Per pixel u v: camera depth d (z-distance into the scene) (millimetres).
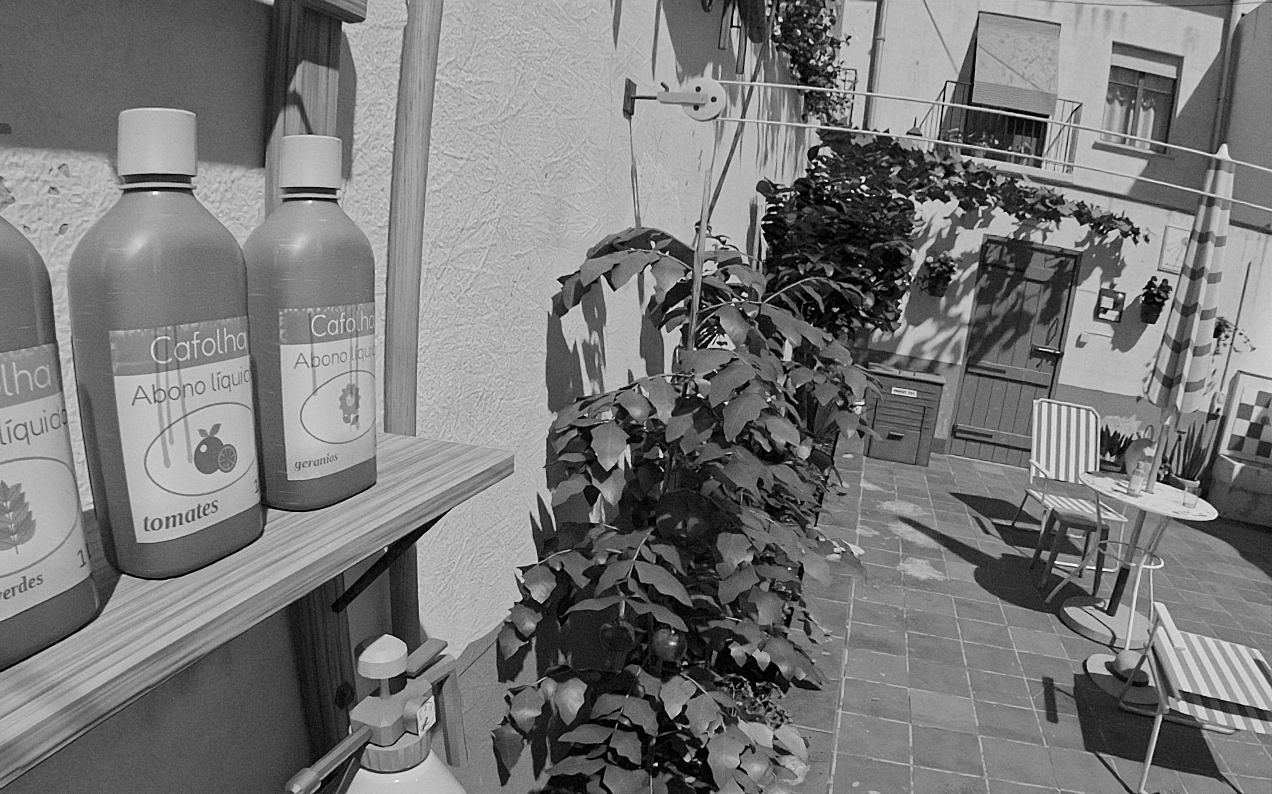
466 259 847
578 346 1261
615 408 1053
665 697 1207
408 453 595
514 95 852
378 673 536
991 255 6024
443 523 927
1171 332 2894
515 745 1170
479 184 832
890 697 2696
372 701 559
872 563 3946
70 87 331
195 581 345
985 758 2372
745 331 1074
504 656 1120
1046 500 4369
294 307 399
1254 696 2161
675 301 1214
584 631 1594
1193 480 6023
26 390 238
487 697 1150
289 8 451
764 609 1037
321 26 472
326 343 423
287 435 426
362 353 460
